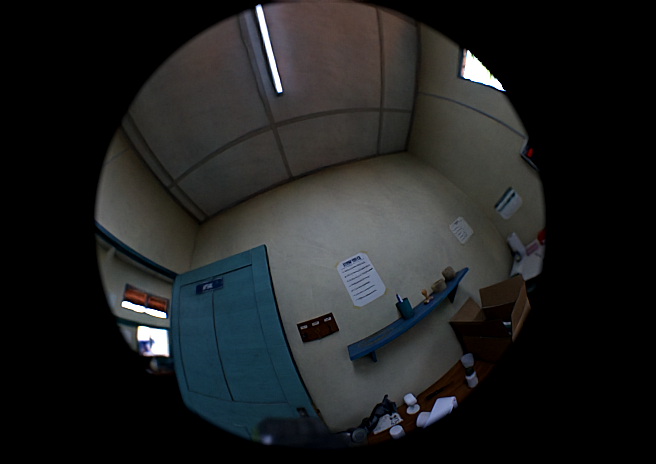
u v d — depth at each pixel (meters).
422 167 1.276
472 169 0.728
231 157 0.946
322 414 0.232
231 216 1.204
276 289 0.723
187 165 0.762
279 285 0.737
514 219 0.370
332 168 1.419
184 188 0.883
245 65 0.415
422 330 0.440
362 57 0.542
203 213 1.189
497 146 0.356
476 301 0.394
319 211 1.048
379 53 0.497
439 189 1.018
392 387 0.284
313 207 1.084
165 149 0.532
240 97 0.602
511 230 0.414
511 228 0.412
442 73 0.404
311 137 1.107
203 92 0.423
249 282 0.660
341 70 0.642
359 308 0.598
